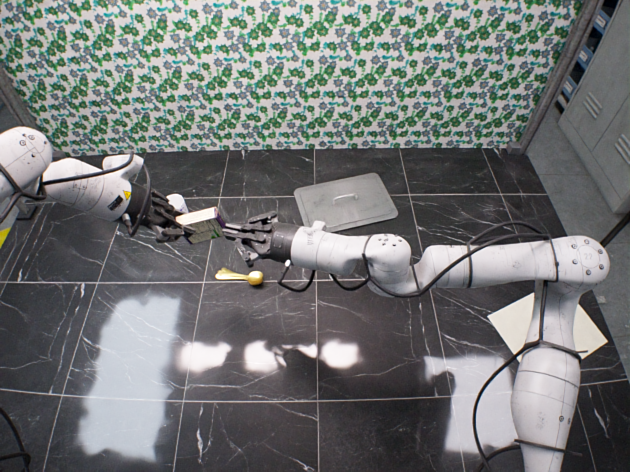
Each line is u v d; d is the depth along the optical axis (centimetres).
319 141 134.9
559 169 251.1
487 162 133.6
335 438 80.7
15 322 95.7
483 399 85.2
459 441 79.9
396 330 95.7
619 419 80.7
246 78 113.9
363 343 93.7
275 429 81.7
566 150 263.6
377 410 84.2
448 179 128.3
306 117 126.4
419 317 97.9
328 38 104.2
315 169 131.1
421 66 111.5
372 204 120.0
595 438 78.6
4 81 105.3
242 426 82.0
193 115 124.4
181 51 105.6
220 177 128.7
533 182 127.8
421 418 83.0
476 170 131.0
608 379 86.7
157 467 76.3
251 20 99.2
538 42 103.9
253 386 87.4
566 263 54.2
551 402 47.8
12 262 107.5
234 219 117.6
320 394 86.4
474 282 57.6
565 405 47.5
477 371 89.2
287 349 92.8
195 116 124.8
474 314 98.3
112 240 112.7
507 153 136.7
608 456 75.8
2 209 229.5
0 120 291.4
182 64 109.1
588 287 54.2
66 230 115.0
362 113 125.5
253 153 136.1
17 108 112.7
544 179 244.8
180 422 82.2
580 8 94.2
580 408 82.9
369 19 99.8
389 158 134.5
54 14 92.8
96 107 119.6
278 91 118.0
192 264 107.6
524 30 101.1
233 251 110.3
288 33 102.7
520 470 75.6
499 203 121.8
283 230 65.7
